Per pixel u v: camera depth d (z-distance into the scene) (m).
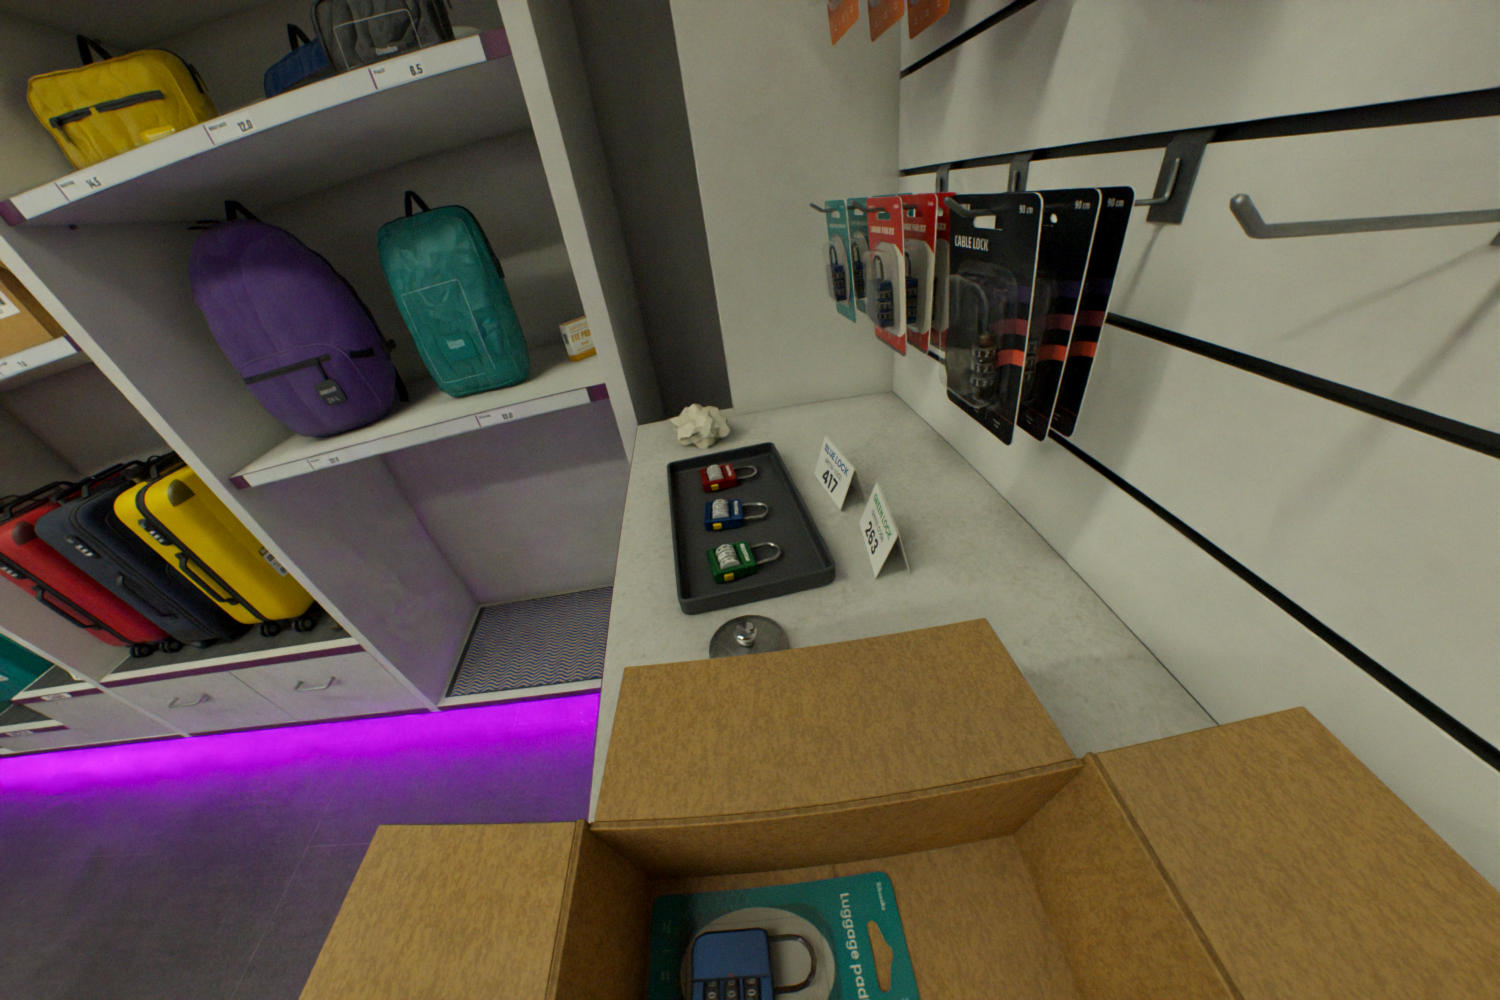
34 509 0.869
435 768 1.210
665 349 1.147
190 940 0.864
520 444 1.236
